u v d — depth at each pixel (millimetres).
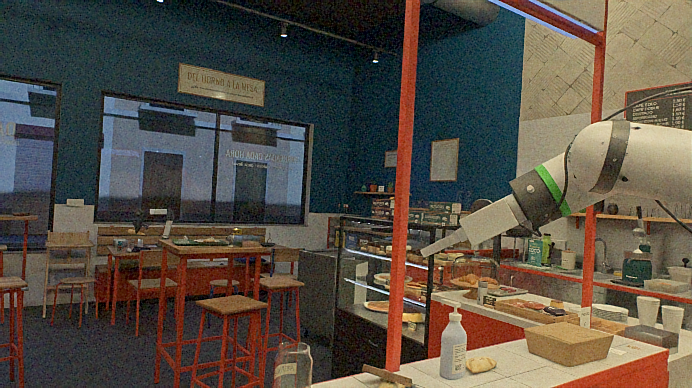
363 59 7253
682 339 1943
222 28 6229
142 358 3703
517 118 4807
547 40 4567
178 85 5899
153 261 4307
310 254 4425
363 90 7207
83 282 4432
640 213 3428
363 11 6516
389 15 6605
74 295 5313
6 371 3324
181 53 5929
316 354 4017
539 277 3850
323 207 7230
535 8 1574
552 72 4502
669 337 1705
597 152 629
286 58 6793
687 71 3557
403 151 1248
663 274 3617
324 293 4261
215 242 3103
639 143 611
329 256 4237
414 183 6093
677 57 3618
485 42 5219
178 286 4466
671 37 3661
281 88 6758
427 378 1212
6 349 3752
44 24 5088
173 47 5870
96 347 3899
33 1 5027
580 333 1461
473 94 5324
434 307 2575
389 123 6610
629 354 1529
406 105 1249
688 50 3560
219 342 4193
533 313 2101
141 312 5055
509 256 4659
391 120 6575
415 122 6141
